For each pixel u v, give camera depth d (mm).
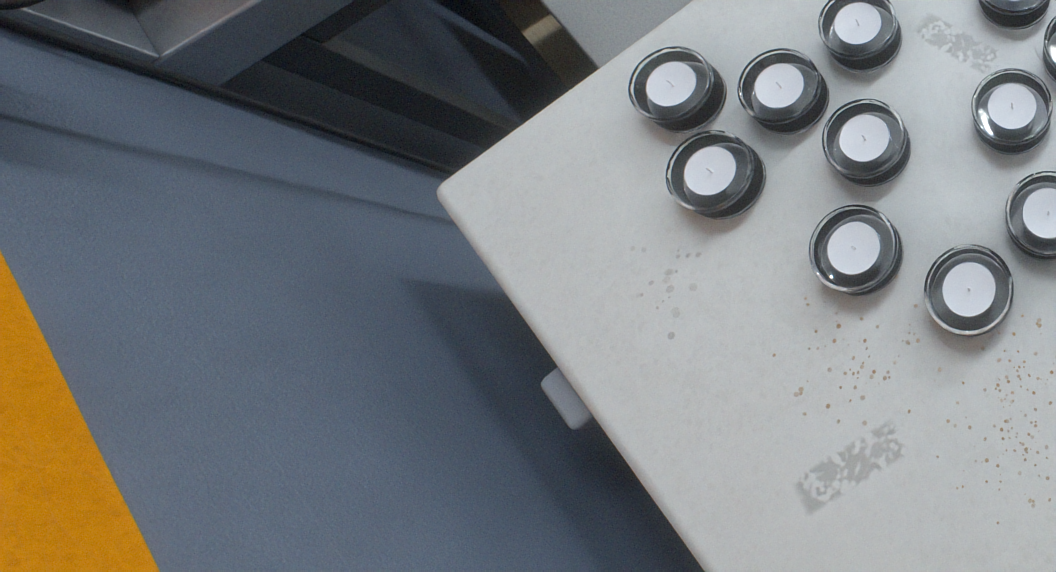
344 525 326
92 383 284
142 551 256
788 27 511
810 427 419
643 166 473
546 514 439
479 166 471
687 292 445
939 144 482
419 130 699
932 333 438
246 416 327
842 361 432
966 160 478
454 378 465
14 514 235
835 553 396
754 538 398
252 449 318
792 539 399
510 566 386
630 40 895
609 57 886
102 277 321
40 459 252
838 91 494
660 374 428
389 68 591
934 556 397
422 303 497
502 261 450
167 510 272
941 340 437
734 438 416
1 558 224
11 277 289
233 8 453
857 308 443
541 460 474
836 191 469
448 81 867
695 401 423
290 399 353
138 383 299
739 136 481
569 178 469
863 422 420
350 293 445
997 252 457
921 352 434
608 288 445
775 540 398
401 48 823
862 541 399
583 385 425
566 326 437
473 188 466
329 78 545
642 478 410
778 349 434
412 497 368
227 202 418
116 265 331
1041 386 429
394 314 464
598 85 493
